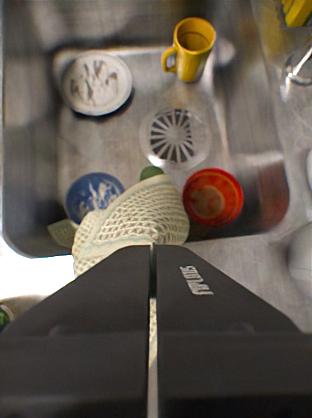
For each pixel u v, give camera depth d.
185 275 0.083
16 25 0.390
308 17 0.348
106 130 0.522
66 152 0.507
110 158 0.511
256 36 0.372
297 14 0.341
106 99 0.528
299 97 0.347
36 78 0.440
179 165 0.510
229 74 0.485
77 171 0.504
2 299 0.288
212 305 0.065
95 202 0.481
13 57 0.371
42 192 0.415
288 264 0.303
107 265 0.091
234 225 0.478
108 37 0.523
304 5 0.328
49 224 0.427
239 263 0.304
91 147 0.514
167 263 0.093
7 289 0.290
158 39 0.540
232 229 0.470
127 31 0.514
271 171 0.366
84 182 0.456
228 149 0.513
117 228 0.158
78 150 0.512
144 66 0.552
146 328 0.055
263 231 0.324
